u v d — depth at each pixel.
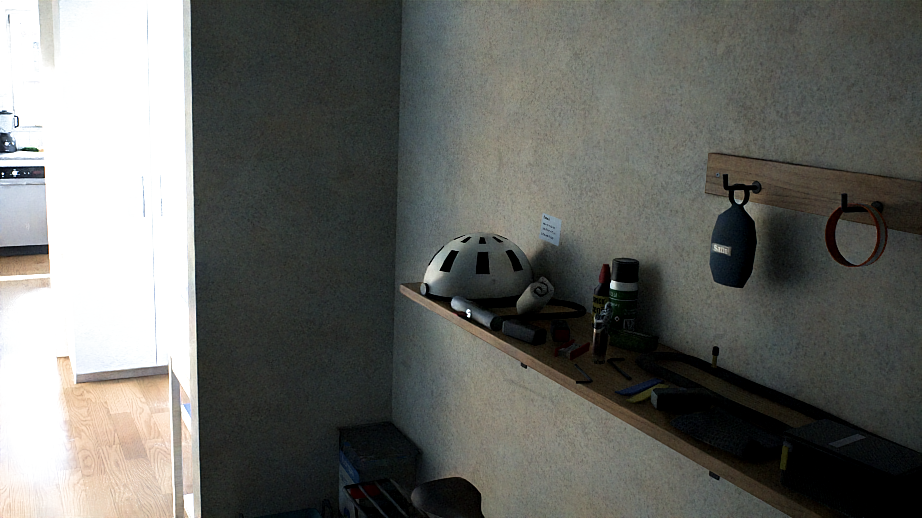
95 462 3.990
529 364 1.602
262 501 2.796
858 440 1.077
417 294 2.019
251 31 2.499
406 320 2.792
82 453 4.075
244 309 2.648
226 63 2.485
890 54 1.233
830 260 1.345
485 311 1.769
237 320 2.645
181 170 4.937
